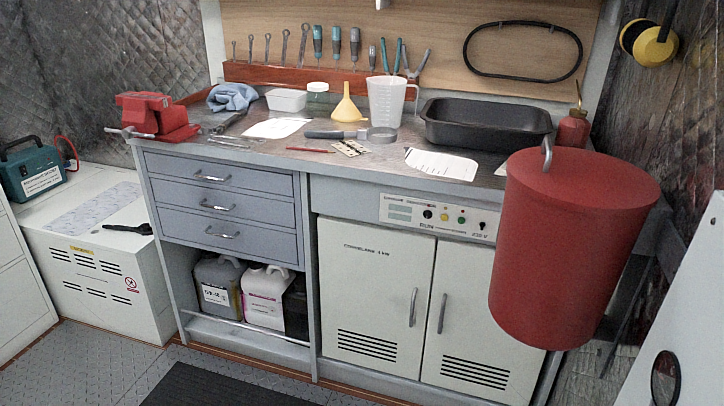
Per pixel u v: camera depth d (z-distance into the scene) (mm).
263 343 1617
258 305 1630
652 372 612
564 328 761
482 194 1023
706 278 525
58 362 1617
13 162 1691
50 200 1777
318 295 1426
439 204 1078
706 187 586
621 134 1106
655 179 770
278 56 1539
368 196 1135
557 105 1353
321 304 1393
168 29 1643
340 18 1413
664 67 815
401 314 1311
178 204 1360
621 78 1190
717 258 508
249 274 1603
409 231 1184
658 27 745
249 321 1688
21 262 1607
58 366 1601
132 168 2043
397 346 1379
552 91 1325
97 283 1630
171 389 1527
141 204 1765
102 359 1636
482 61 1345
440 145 1233
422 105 1461
